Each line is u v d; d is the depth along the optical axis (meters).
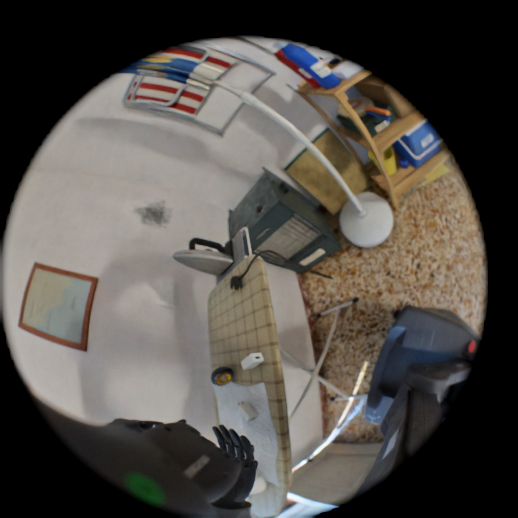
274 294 1.052
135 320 0.531
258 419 0.309
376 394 0.426
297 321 1.069
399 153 0.478
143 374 0.457
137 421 0.097
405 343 0.374
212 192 1.030
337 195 0.978
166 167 0.785
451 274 0.348
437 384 0.105
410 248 0.611
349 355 0.861
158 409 0.418
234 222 0.970
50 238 0.356
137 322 0.533
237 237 0.594
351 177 0.826
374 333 0.755
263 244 0.977
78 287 0.413
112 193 0.658
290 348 0.923
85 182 0.548
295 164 0.843
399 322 0.419
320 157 0.523
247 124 0.614
